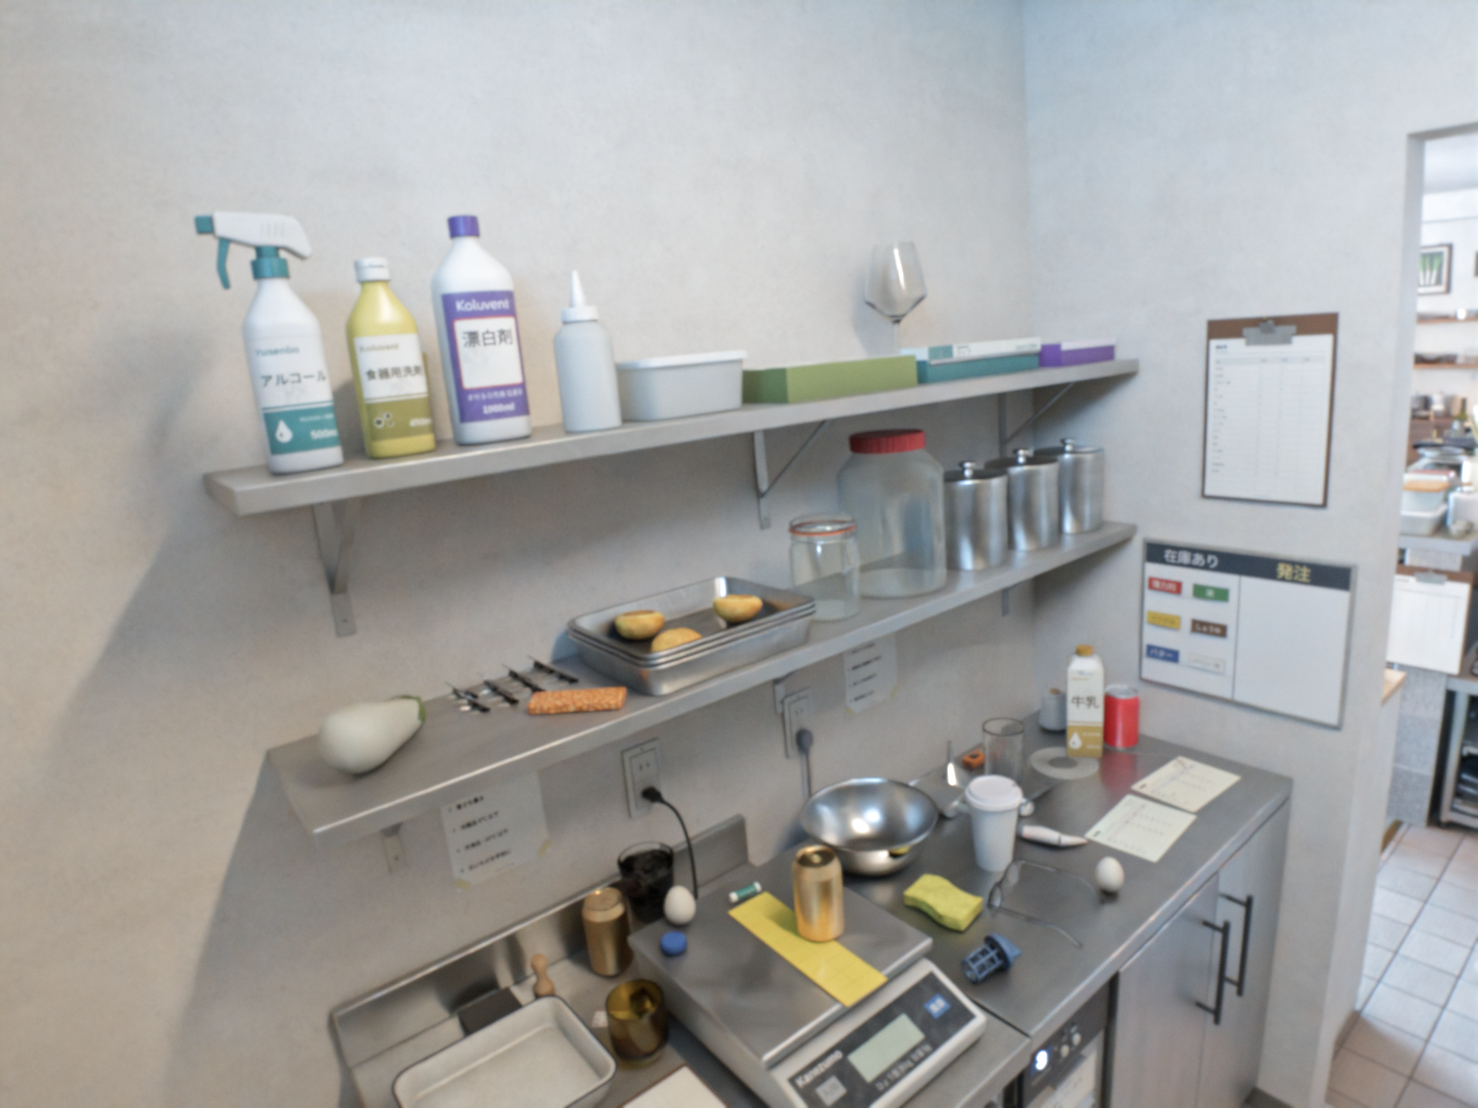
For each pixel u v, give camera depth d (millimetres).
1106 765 1723
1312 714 1559
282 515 992
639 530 1306
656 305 1272
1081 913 1291
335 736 881
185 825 966
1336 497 1465
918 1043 1021
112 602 895
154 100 855
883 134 1515
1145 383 1696
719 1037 1049
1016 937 1254
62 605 866
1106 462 1800
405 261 1040
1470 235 5786
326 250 982
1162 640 1770
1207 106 1488
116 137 840
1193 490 1665
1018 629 1992
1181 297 1603
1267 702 1622
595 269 1202
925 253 1624
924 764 1834
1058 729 1888
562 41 1124
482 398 936
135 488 895
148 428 896
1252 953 1600
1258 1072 1765
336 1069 1114
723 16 1275
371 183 1003
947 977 1187
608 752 1324
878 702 1709
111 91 831
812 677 1583
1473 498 2587
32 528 841
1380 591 1464
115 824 921
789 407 1120
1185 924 1351
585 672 1183
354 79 973
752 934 1168
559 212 1157
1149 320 1662
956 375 1415
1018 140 1760
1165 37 1516
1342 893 1597
